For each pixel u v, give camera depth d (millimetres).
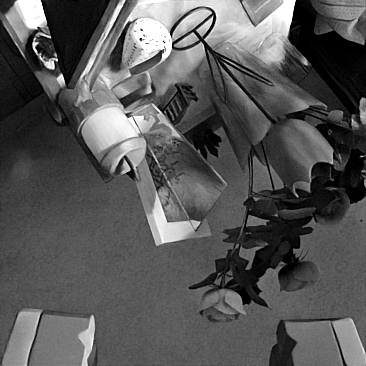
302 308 1558
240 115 1815
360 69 1634
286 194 880
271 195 904
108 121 678
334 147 755
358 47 1659
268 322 1554
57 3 432
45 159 1829
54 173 1805
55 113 1893
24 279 1677
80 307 1627
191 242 1670
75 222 1733
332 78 1614
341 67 1619
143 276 1645
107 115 682
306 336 85
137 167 839
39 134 1868
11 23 552
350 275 1577
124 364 1549
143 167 854
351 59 1646
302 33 1666
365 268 1579
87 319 87
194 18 767
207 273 1629
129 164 662
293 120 669
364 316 1525
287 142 650
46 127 1876
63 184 1787
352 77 1627
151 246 1678
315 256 1612
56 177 1799
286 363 88
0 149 1864
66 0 414
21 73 1744
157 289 1626
